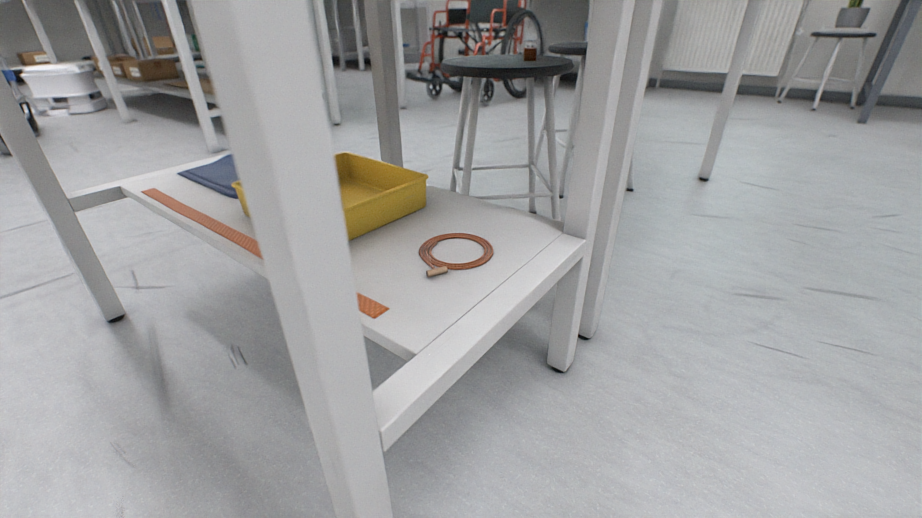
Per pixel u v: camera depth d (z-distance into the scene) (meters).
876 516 0.585
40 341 0.929
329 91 2.550
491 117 2.782
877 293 1.034
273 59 0.198
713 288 1.063
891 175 1.739
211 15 0.189
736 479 0.634
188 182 0.915
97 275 0.924
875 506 0.597
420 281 0.567
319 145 0.231
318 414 0.324
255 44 0.189
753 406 0.749
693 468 0.650
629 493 0.619
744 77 3.320
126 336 0.939
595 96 0.565
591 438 0.699
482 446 0.689
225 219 0.747
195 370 0.846
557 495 0.618
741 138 2.254
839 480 0.630
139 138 2.453
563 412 0.744
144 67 2.885
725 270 1.135
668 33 3.506
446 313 0.506
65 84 3.005
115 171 1.938
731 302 1.012
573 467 0.655
